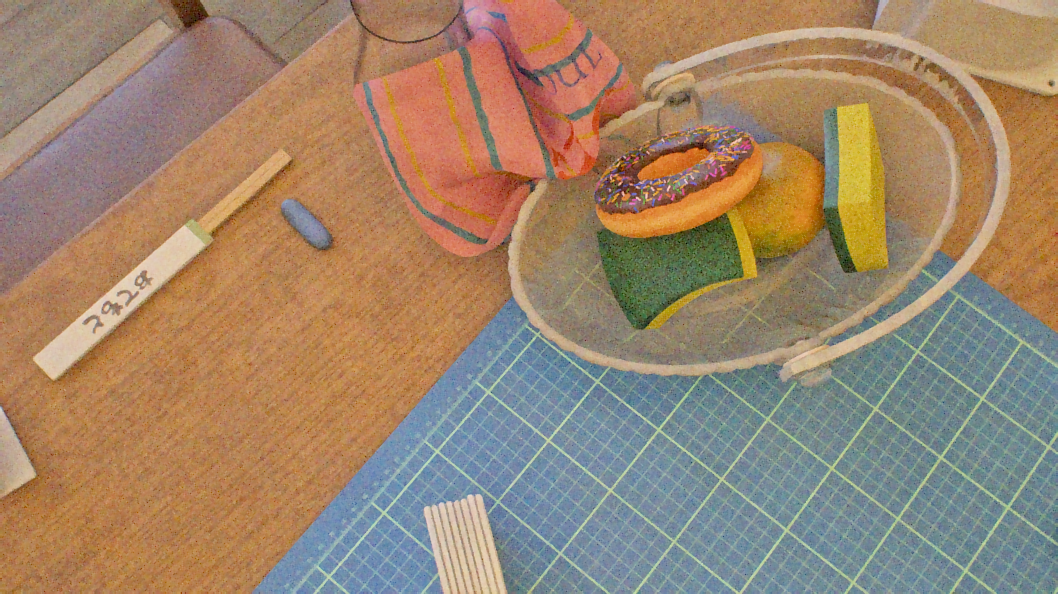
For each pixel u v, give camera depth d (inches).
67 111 60.21
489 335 27.14
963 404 26.84
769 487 26.08
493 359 26.94
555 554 25.47
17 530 25.47
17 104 60.28
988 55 29.09
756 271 24.97
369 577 25.22
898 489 26.14
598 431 26.43
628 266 25.96
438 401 26.57
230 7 62.55
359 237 28.00
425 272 27.73
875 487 26.14
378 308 27.40
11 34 61.67
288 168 28.57
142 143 40.58
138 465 26.02
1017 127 29.43
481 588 20.52
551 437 26.35
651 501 25.92
